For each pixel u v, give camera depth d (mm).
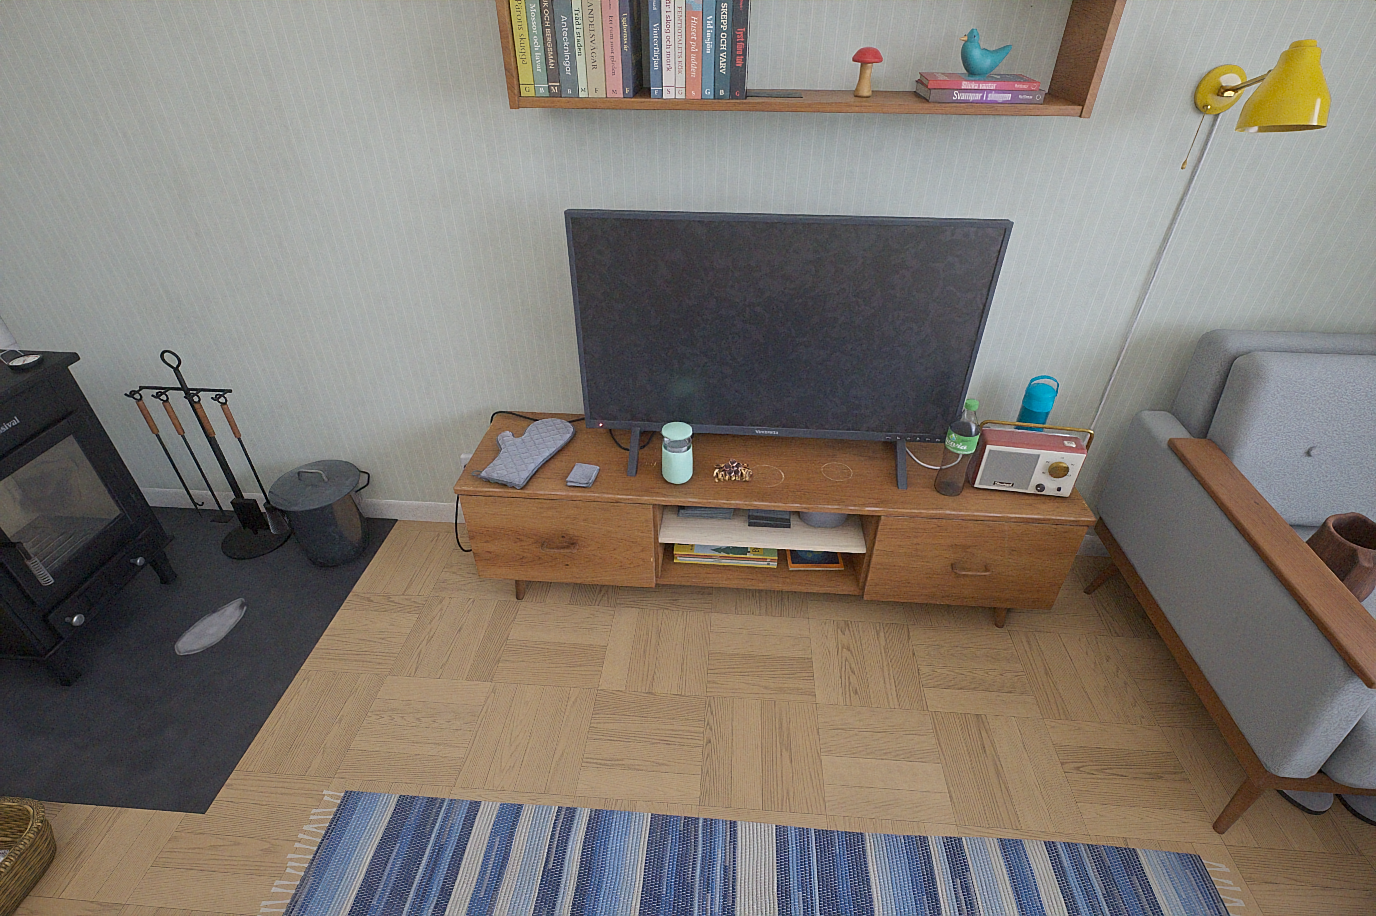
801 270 1444
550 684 1699
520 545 1724
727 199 1565
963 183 1508
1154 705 1656
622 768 1518
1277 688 1208
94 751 1544
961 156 1477
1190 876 1336
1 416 1477
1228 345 1502
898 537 1617
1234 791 1480
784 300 1486
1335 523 1326
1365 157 1421
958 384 1572
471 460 1718
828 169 1512
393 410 1976
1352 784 1186
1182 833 1407
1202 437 1590
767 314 1507
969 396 1812
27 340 1930
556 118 1493
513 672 1728
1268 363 1412
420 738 1576
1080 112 1249
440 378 1901
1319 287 1581
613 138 1508
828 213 1566
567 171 1555
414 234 1668
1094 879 1330
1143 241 1551
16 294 1847
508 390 1908
